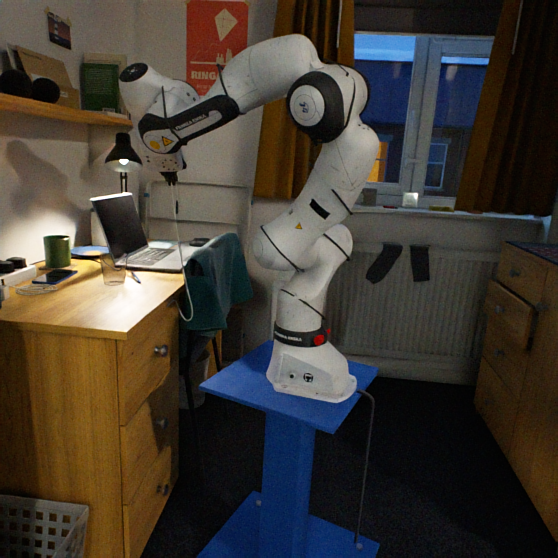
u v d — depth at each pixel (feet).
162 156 3.954
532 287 5.514
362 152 2.797
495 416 6.293
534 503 5.042
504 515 5.111
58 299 3.937
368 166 2.885
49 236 4.960
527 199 6.976
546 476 4.838
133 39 7.209
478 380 7.050
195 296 4.597
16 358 3.521
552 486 4.706
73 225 5.932
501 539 4.775
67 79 5.002
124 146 5.499
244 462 5.735
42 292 4.088
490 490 5.498
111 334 3.349
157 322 4.101
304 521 4.122
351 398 3.451
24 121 4.827
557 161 6.653
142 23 7.230
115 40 6.635
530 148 6.679
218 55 7.229
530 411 5.307
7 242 4.721
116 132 6.065
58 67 4.890
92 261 5.318
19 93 3.841
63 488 3.789
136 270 5.038
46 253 4.831
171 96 3.326
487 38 6.698
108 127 6.060
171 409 4.729
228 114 3.028
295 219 3.148
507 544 4.715
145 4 7.156
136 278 4.602
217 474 5.491
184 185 7.809
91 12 5.940
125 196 5.700
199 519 4.799
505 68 6.369
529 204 7.034
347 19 6.435
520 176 6.966
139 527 4.075
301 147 7.153
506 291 6.051
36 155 5.070
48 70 4.699
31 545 3.821
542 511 4.860
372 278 7.535
